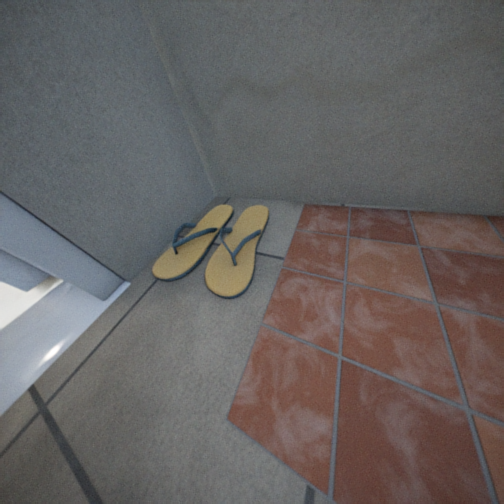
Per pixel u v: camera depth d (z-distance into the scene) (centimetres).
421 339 19.0
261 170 42.1
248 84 30.8
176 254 36.3
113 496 15.6
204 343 23.6
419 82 22.8
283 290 26.7
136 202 33.9
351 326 21.3
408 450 14.1
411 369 17.5
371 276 25.4
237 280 28.2
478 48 19.4
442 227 29.1
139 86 31.1
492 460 13.0
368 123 27.8
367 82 24.7
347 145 31.1
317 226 35.6
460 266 23.8
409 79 23.0
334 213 37.5
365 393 16.9
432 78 22.1
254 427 16.8
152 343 25.1
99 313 31.0
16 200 21.0
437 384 16.4
